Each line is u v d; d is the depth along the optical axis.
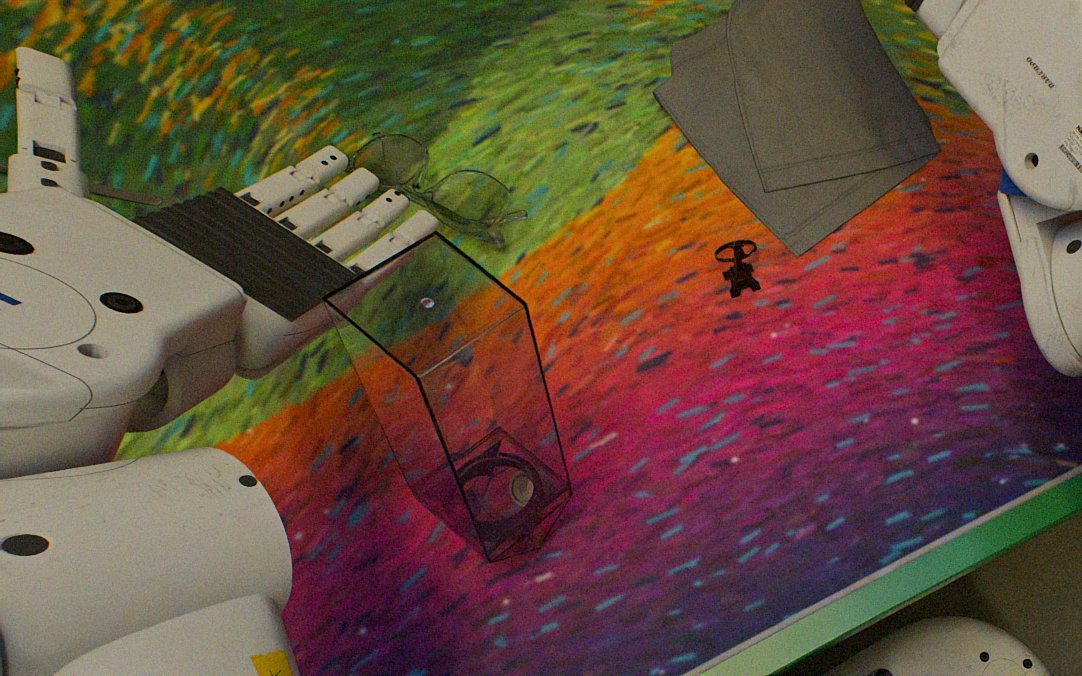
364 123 0.673
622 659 0.555
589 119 0.679
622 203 0.657
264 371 0.449
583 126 0.677
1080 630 1.349
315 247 0.488
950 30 0.415
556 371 0.614
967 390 0.617
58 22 0.686
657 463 0.595
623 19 0.709
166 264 0.371
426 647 0.555
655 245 0.647
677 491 0.589
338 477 0.587
